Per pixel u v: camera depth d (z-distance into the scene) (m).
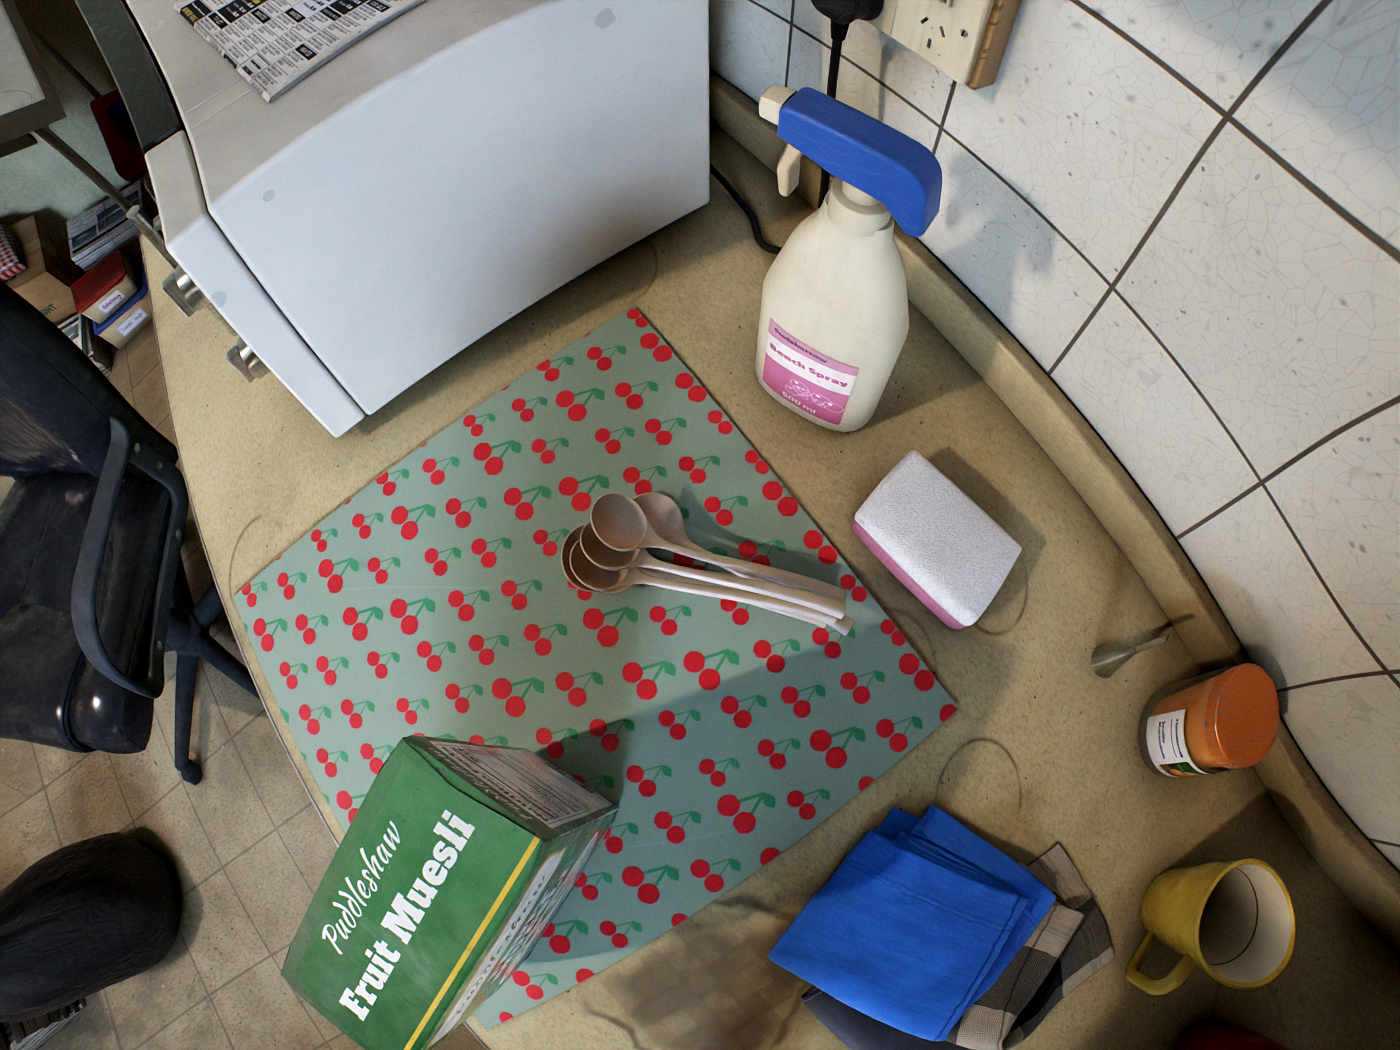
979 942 0.382
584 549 0.437
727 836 0.437
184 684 1.242
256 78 0.300
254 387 0.543
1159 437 0.408
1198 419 0.365
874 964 0.387
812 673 0.468
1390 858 0.360
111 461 0.766
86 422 0.724
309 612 0.481
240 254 0.313
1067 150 0.332
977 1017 0.370
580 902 0.423
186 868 1.197
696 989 0.406
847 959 0.391
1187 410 0.371
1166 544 0.443
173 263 0.386
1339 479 0.275
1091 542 0.496
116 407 0.779
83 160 1.078
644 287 0.561
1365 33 0.181
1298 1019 0.373
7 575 0.879
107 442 0.775
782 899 0.426
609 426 0.522
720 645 0.474
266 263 0.332
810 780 0.447
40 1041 1.055
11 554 0.887
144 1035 1.080
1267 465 0.324
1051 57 0.291
